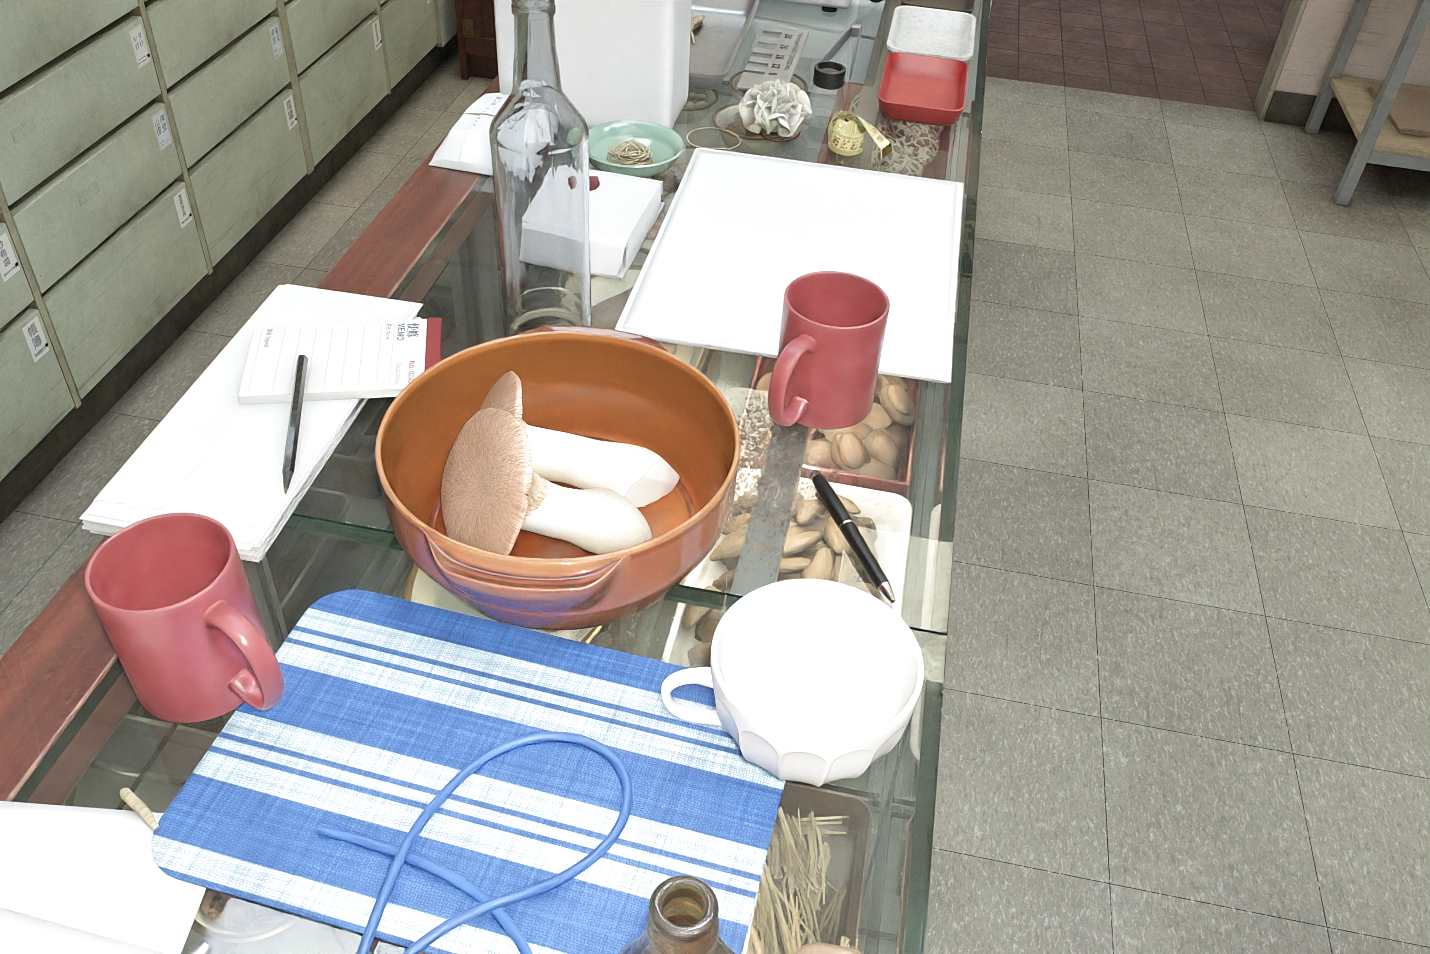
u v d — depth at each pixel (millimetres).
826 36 2008
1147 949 1635
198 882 626
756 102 1313
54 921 608
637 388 892
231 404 902
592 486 831
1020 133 3582
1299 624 2111
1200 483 2390
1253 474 2420
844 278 937
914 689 653
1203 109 3786
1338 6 3490
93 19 2077
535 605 712
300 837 649
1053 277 2962
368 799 669
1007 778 1837
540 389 898
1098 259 3040
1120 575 2183
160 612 640
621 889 635
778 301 1068
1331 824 1800
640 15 1230
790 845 839
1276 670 2027
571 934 615
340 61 2992
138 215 2320
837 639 727
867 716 710
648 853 652
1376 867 1747
